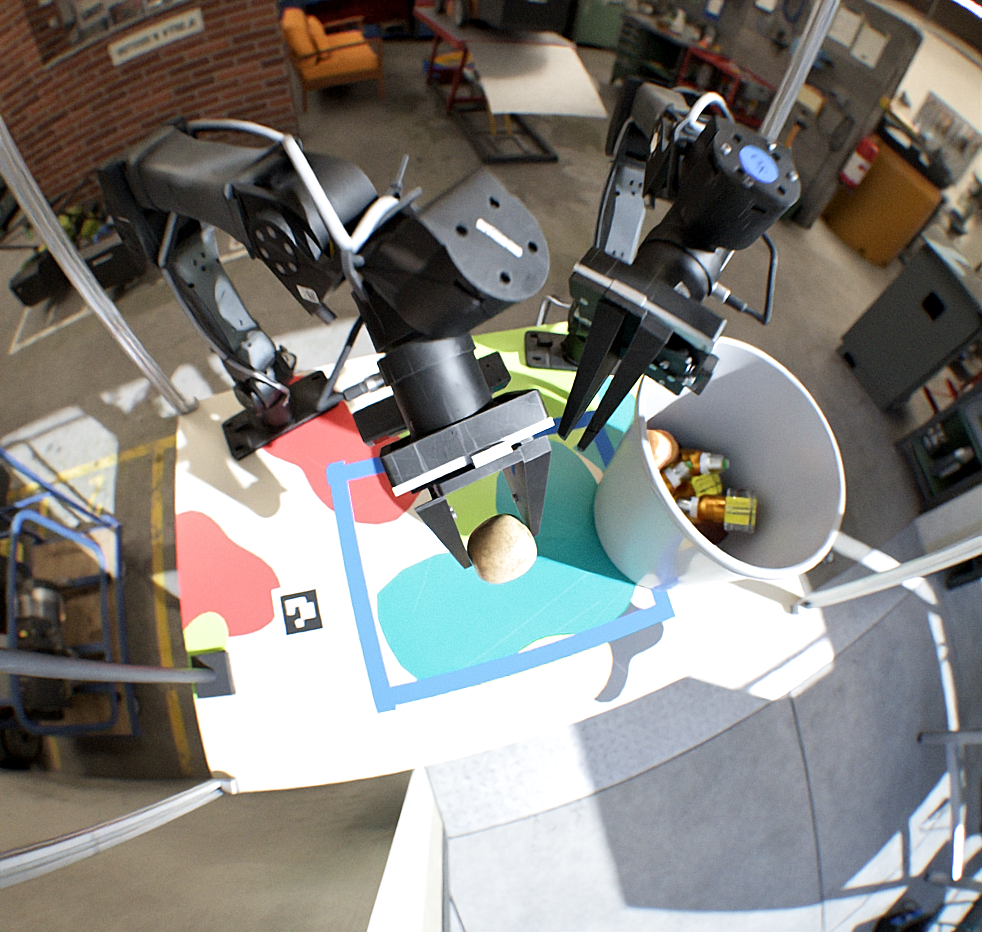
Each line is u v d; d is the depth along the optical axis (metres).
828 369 1.895
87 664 0.255
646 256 0.260
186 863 0.398
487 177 0.182
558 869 1.009
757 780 1.120
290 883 0.368
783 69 1.877
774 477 0.512
